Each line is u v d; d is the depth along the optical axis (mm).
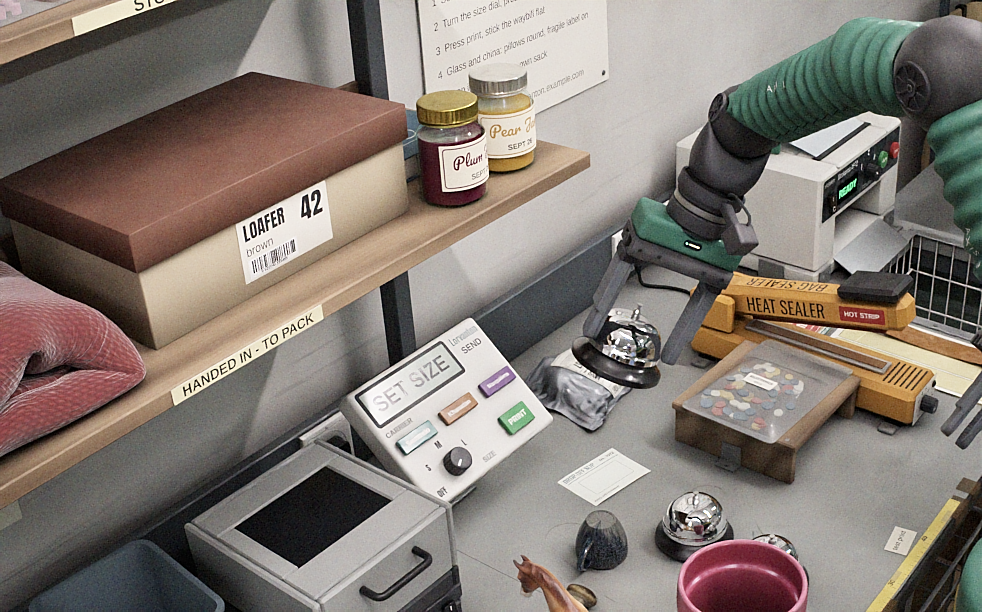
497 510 1616
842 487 1608
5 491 874
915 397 1684
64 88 1222
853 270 2085
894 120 2168
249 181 1059
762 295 1801
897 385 1702
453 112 1195
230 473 1532
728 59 2279
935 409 1702
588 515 1510
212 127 1174
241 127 1167
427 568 1350
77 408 929
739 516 1573
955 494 1574
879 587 1435
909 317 1667
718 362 1896
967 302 2353
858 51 924
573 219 2025
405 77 1623
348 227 1182
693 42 2165
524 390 1599
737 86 1151
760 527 1551
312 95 1233
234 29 1377
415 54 1625
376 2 1445
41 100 1204
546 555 1533
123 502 1444
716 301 1834
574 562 1518
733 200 1195
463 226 1217
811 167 1997
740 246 1130
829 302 1726
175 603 1357
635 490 1635
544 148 1368
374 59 1471
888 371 1734
